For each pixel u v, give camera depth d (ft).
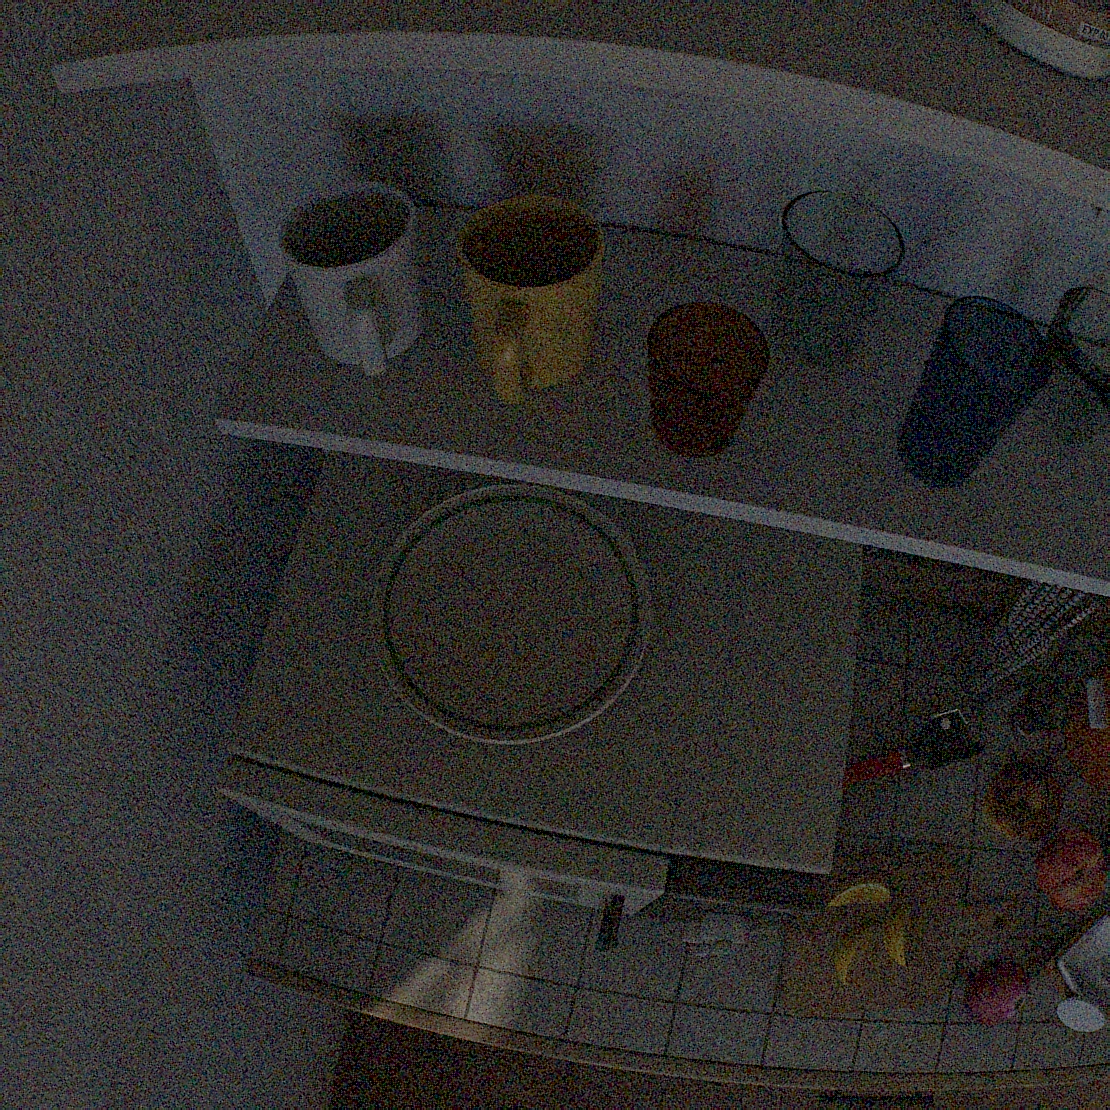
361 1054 4.971
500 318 1.459
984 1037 2.424
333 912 2.688
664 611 2.201
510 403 1.589
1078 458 1.674
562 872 1.926
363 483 2.369
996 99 0.809
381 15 0.863
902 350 1.791
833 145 1.601
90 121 1.394
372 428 1.697
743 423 1.698
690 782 2.010
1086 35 0.780
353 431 1.695
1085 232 1.567
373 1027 5.060
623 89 1.600
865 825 2.801
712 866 1.927
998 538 1.585
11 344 1.377
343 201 1.631
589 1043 2.499
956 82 0.818
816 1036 2.479
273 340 1.807
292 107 1.764
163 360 1.971
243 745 2.047
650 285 1.861
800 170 1.688
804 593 2.219
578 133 1.733
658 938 2.654
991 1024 2.321
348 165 1.922
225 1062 2.914
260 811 2.191
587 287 1.510
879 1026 2.479
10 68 1.095
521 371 1.645
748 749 2.042
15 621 1.553
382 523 2.315
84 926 1.894
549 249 1.680
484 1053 4.996
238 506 2.583
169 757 2.350
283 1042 3.646
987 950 2.570
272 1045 3.486
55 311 1.491
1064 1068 2.326
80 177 1.432
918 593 3.097
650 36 0.827
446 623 2.157
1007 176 1.519
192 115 1.760
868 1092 4.775
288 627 2.186
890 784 2.862
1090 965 2.438
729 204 1.829
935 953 2.530
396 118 1.769
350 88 1.698
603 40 0.821
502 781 2.015
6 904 1.545
